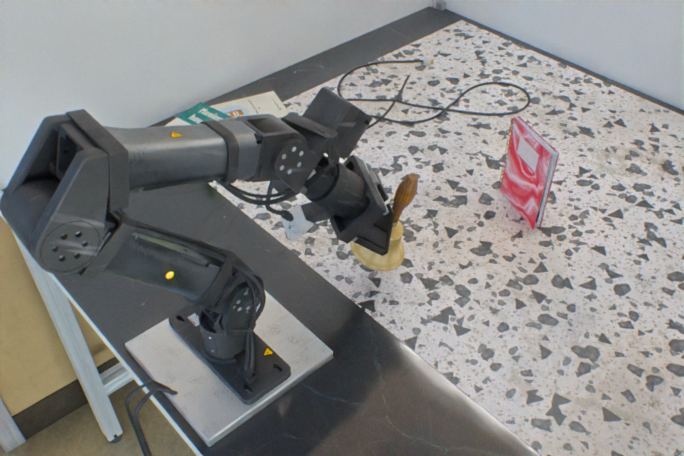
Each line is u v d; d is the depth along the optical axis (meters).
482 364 0.923
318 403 0.881
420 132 1.326
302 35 1.499
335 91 1.438
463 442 0.839
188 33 1.301
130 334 0.966
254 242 1.103
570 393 0.889
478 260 1.068
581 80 1.465
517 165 1.118
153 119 1.347
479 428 0.853
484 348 0.943
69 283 1.039
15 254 1.426
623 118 1.357
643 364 0.922
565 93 1.427
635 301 1.004
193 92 1.379
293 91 1.441
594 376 0.908
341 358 0.933
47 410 1.715
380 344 0.951
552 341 0.951
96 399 1.580
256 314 0.860
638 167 1.240
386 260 0.976
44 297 1.339
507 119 1.357
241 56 1.415
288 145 0.743
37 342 1.587
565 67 1.506
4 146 1.169
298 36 1.492
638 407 0.873
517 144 1.102
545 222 1.133
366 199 0.881
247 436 0.847
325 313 0.992
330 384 0.903
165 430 1.736
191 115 1.331
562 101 1.404
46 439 1.720
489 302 1.005
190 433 0.851
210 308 0.818
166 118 1.367
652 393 0.888
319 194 0.842
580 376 0.908
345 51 1.567
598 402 0.879
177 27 1.278
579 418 0.862
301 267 1.061
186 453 1.689
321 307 1.001
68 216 0.601
